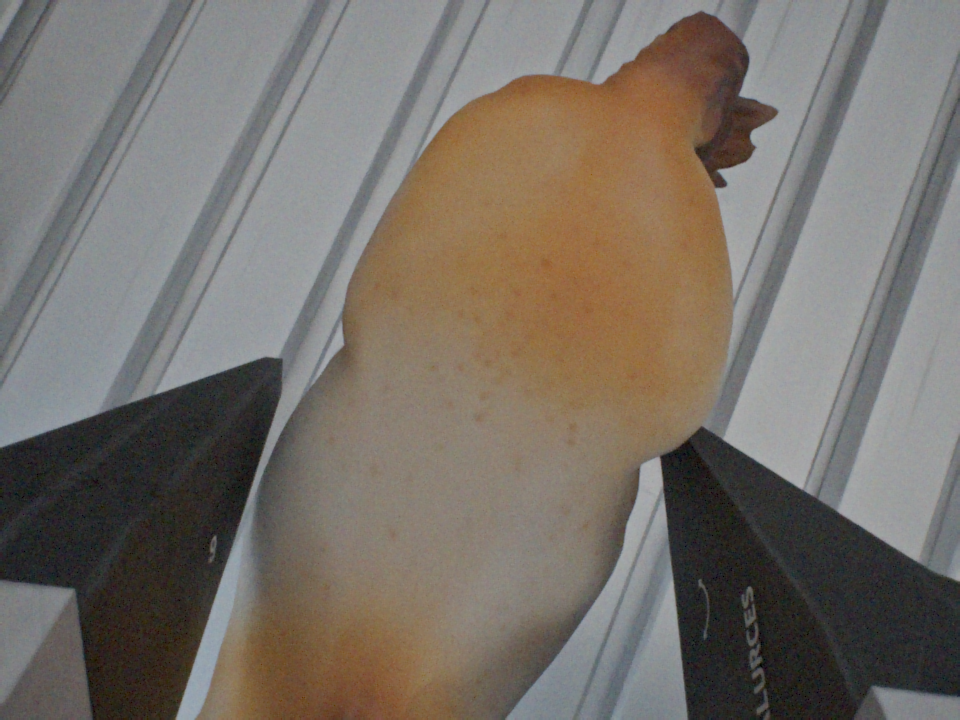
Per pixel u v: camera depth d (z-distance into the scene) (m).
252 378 0.106
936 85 0.241
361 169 0.226
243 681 0.095
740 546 0.087
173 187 0.221
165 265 0.218
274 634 0.095
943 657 0.067
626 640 0.224
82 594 0.059
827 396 0.226
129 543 0.065
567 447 0.094
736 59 0.130
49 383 0.212
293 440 0.104
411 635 0.092
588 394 0.093
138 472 0.075
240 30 0.229
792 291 0.229
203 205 0.221
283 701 0.090
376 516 0.094
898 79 0.241
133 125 0.235
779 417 0.224
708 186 0.113
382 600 0.092
